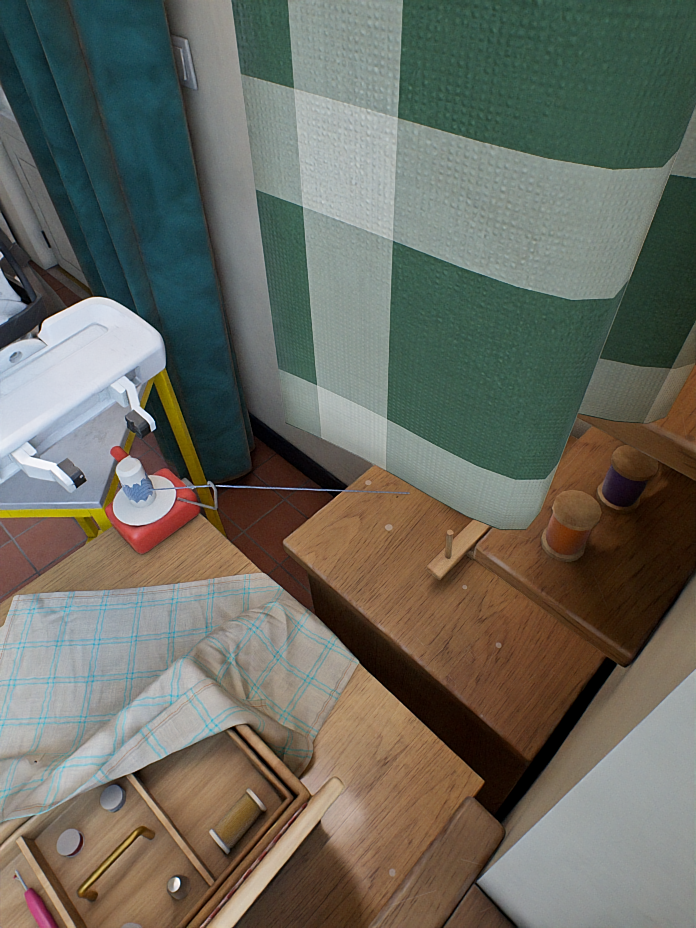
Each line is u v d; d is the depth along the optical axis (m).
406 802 0.628
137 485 0.791
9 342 0.487
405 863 0.593
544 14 0.093
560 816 0.210
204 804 0.559
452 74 0.108
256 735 0.562
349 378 0.187
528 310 0.130
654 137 0.098
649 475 0.398
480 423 0.162
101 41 0.969
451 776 0.643
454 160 0.118
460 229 0.127
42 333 0.481
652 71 0.091
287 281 0.174
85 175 1.140
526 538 0.418
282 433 1.878
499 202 0.117
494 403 0.154
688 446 0.248
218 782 0.571
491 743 0.765
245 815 0.532
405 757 0.657
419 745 0.665
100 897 0.515
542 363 0.138
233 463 1.779
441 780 0.641
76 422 0.482
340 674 0.719
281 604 0.753
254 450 1.990
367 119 0.125
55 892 0.497
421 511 0.875
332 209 0.147
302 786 0.531
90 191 1.162
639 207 0.108
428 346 0.155
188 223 1.224
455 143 0.115
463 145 0.115
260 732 0.585
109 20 0.949
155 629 0.766
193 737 0.560
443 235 0.130
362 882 0.584
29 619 0.782
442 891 0.383
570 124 0.101
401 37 0.110
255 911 0.572
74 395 0.461
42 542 1.777
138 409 0.475
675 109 0.095
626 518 0.426
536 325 0.132
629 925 0.224
